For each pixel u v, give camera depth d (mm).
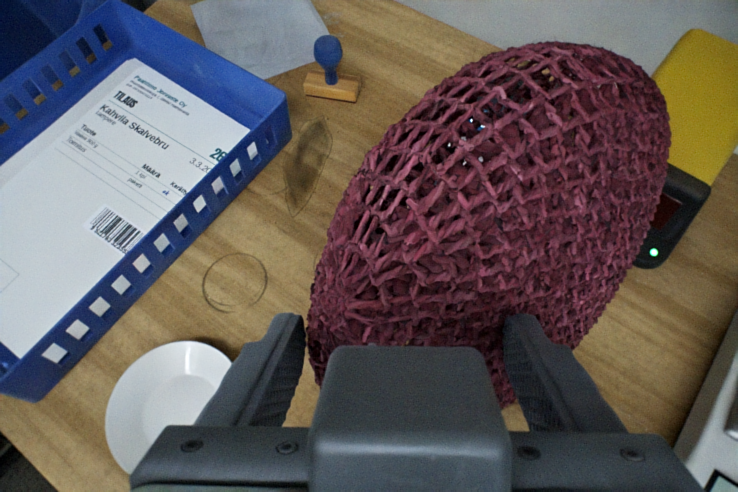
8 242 553
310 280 524
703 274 505
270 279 527
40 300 521
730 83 370
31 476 1313
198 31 693
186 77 651
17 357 499
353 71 647
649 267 504
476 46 655
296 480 112
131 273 491
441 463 87
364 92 631
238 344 498
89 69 651
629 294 500
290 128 587
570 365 181
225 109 625
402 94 626
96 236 551
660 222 376
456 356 114
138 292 515
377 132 603
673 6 553
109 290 478
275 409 182
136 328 511
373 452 88
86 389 486
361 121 611
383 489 89
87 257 540
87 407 479
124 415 457
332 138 602
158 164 589
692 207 345
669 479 110
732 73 373
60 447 464
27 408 481
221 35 679
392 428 89
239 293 522
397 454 87
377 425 90
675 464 114
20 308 518
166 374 478
